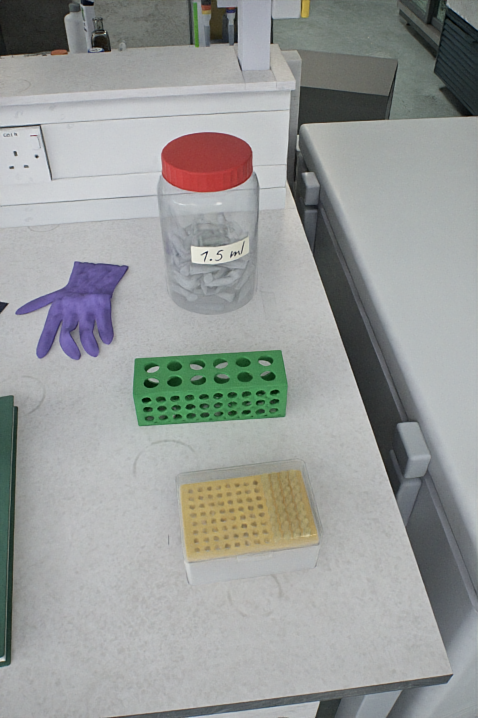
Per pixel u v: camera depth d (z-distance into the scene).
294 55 1.352
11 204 0.985
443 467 0.731
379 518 0.628
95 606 0.565
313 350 0.803
